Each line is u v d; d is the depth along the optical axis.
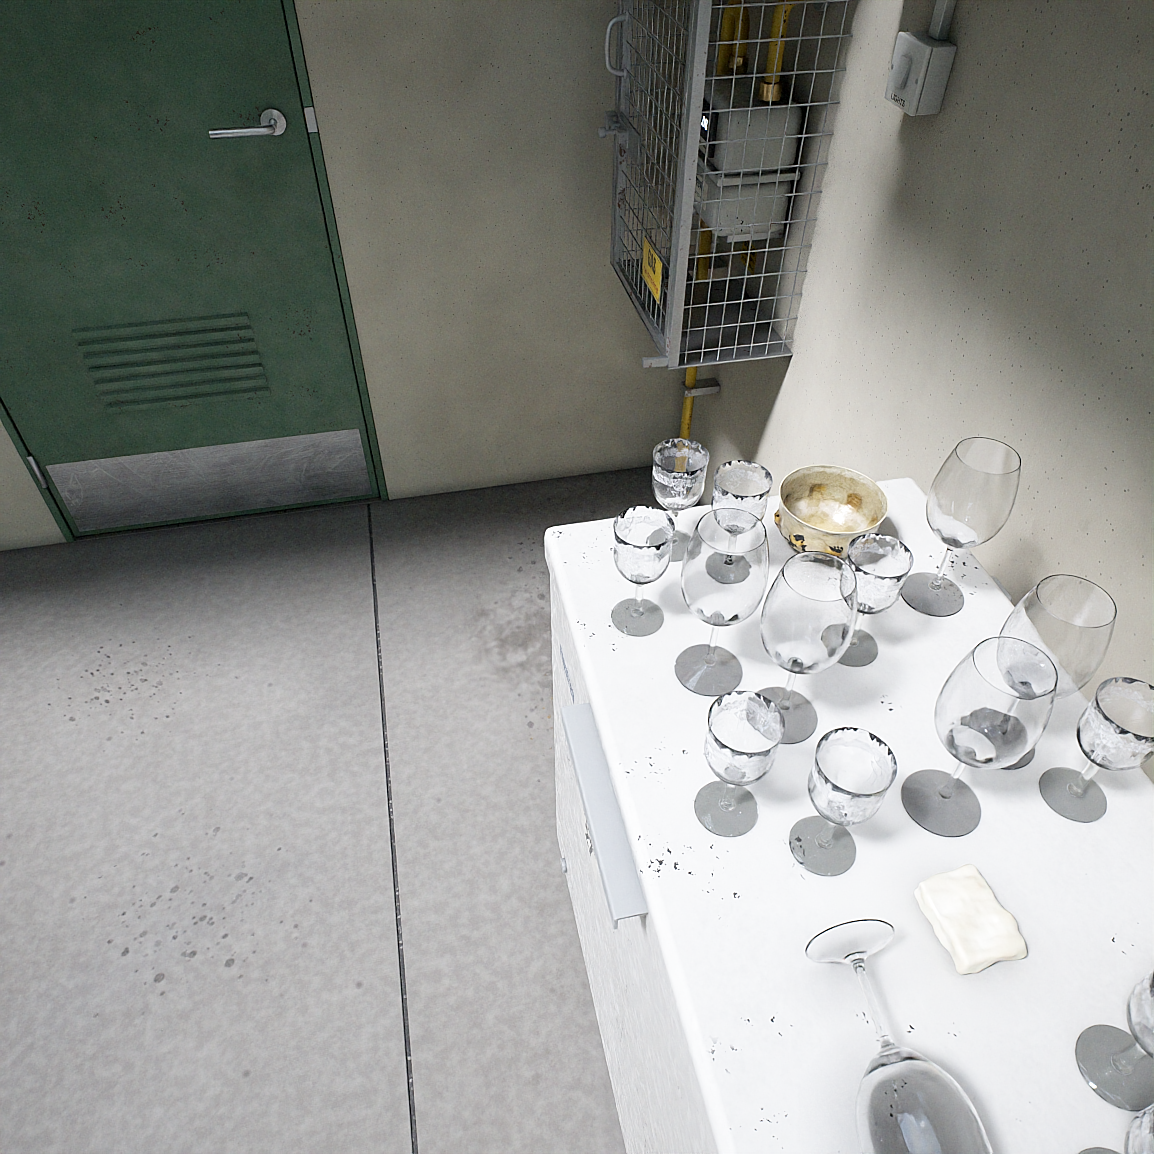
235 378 2.250
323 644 2.208
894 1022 0.761
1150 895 0.843
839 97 1.498
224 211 1.970
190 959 1.650
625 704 1.005
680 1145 0.892
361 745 1.992
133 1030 1.561
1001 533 1.242
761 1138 0.699
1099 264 0.999
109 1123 1.458
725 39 1.727
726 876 0.856
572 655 1.150
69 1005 1.591
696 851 0.875
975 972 0.784
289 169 1.939
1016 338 1.153
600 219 2.162
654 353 2.459
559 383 2.461
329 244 2.070
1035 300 1.108
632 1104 1.221
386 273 2.143
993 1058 0.741
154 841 1.822
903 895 0.843
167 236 1.981
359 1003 1.594
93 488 2.382
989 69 1.128
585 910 1.452
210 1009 1.586
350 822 1.854
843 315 1.595
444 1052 1.535
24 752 1.978
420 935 1.683
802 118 1.638
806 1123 0.706
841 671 1.040
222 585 2.358
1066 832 0.890
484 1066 1.520
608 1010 1.339
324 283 2.130
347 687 2.111
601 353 2.423
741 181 1.561
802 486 1.203
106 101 1.780
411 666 2.158
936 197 1.276
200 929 1.691
